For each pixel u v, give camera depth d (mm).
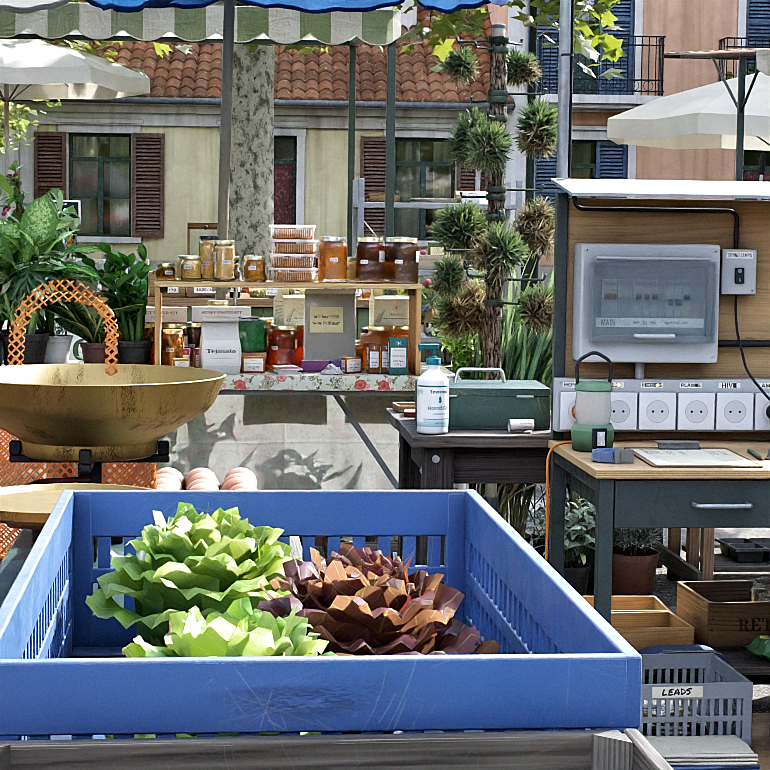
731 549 6233
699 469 3724
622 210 4171
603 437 3972
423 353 12472
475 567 1339
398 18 9116
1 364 6095
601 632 905
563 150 4161
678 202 4201
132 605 1365
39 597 1080
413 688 844
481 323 6314
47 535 1159
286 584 1095
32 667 827
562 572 4232
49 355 6042
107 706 832
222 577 1235
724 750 3839
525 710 850
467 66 6160
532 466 4357
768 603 4595
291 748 821
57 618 1213
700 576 6135
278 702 839
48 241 5845
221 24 9030
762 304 4239
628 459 3797
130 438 1855
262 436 6678
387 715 844
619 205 4189
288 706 840
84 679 830
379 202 11155
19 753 808
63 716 830
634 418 4178
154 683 833
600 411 3981
